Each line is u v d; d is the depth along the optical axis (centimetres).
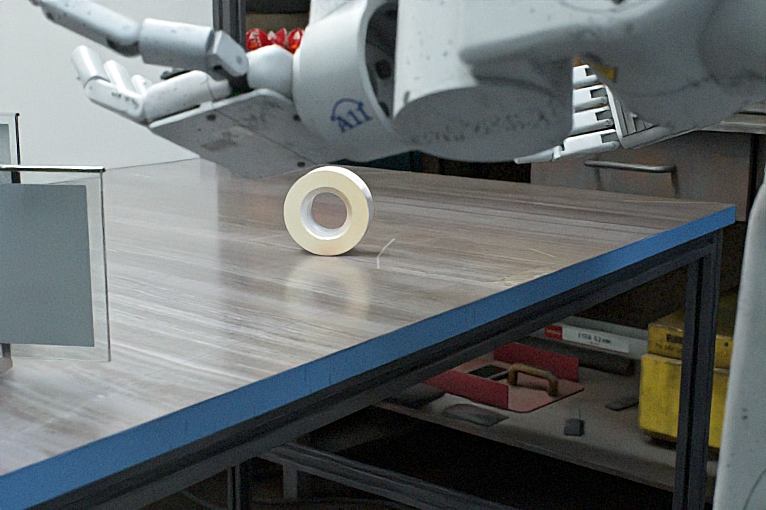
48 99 156.7
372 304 87.1
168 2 172.4
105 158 166.2
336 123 48.7
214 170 166.8
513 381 202.4
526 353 213.7
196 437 64.5
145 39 48.7
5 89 150.8
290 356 73.3
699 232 127.9
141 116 54.8
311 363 72.4
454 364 89.0
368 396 79.8
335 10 49.2
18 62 151.9
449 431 253.6
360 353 76.7
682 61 40.3
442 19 44.2
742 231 219.5
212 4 179.7
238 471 193.8
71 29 50.5
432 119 45.8
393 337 79.7
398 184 153.1
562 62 44.6
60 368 70.5
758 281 46.1
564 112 44.6
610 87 44.2
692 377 140.6
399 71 45.9
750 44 38.7
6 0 149.2
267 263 101.9
